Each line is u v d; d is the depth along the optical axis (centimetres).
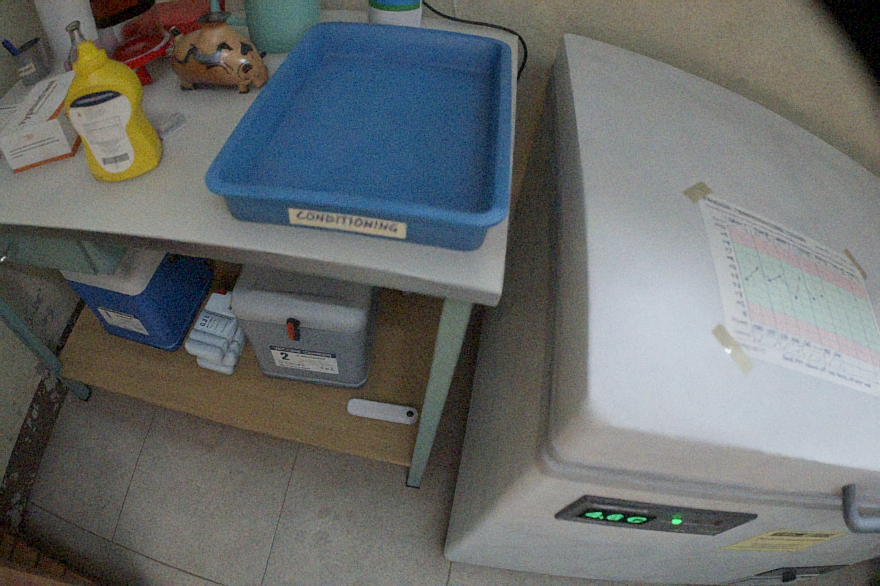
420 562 108.4
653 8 62.0
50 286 109.9
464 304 51.6
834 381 35.1
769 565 73.4
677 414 33.5
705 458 34.3
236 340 107.8
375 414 105.2
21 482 106.2
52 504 109.3
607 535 61.3
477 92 61.1
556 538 67.1
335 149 54.0
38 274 104.0
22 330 92.4
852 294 40.9
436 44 61.7
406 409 105.9
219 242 47.7
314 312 84.9
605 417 33.5
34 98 53.4
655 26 65.1
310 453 120.2
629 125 50.9
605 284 38.9
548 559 84.6
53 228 49.6
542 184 68.3
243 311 86.1
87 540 105.8
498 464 64.0
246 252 47.7
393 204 42.5
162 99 61.5
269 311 85.4
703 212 44.3
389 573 107.1
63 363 110.6
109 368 110.4
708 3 56.3
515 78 64.6
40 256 60.1
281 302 85.5
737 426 33.0
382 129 56.1
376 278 47.4
